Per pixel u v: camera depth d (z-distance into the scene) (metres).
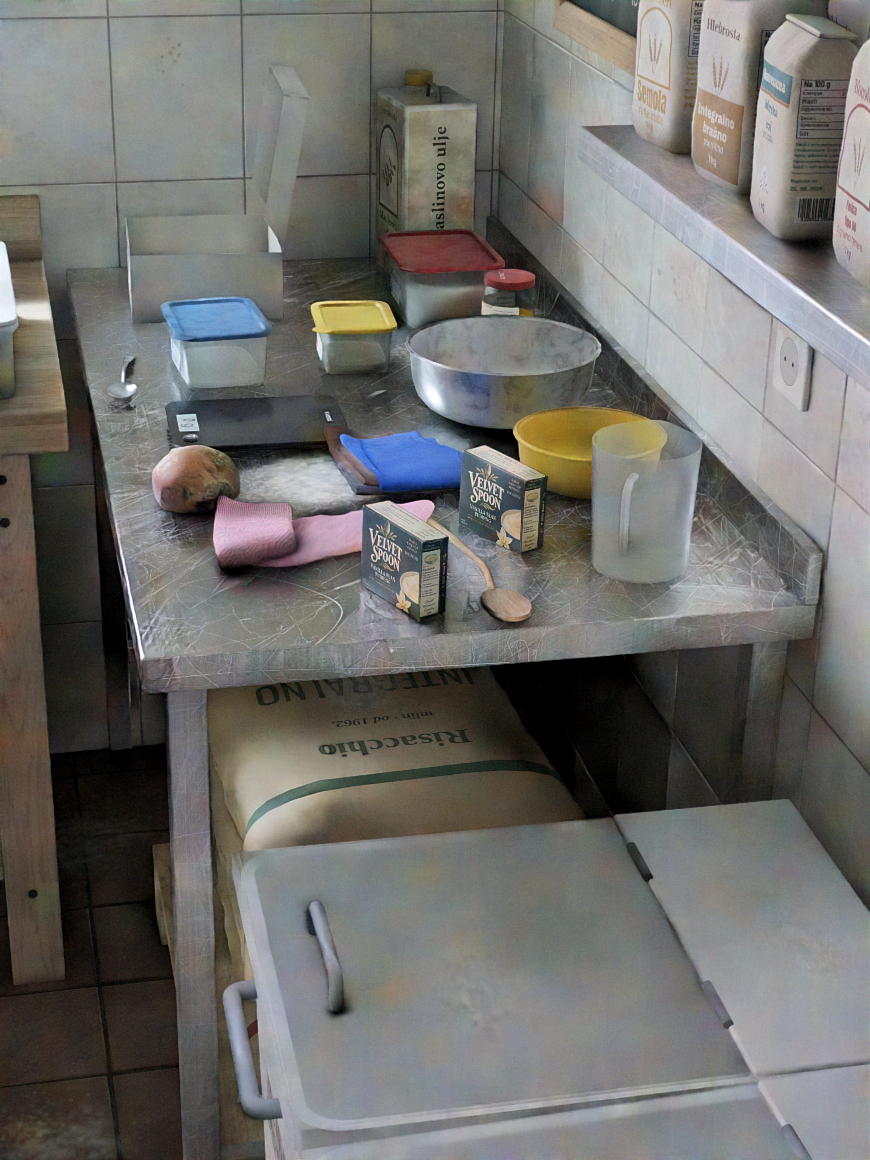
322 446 2.453
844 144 1.388
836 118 1.434
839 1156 1.627
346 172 3.213
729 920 1.931
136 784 3.443
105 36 3.046
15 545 2.633
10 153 3.088
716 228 1.504
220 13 3.069
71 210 3.144
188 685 1.960
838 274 1.392
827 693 2.088
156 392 2.642
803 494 2.113
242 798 2.375
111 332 2.873
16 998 2.887
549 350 2.653
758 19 1.535
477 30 3.164
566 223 2.907
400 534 2.017
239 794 2.385
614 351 2.652
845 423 1.994
